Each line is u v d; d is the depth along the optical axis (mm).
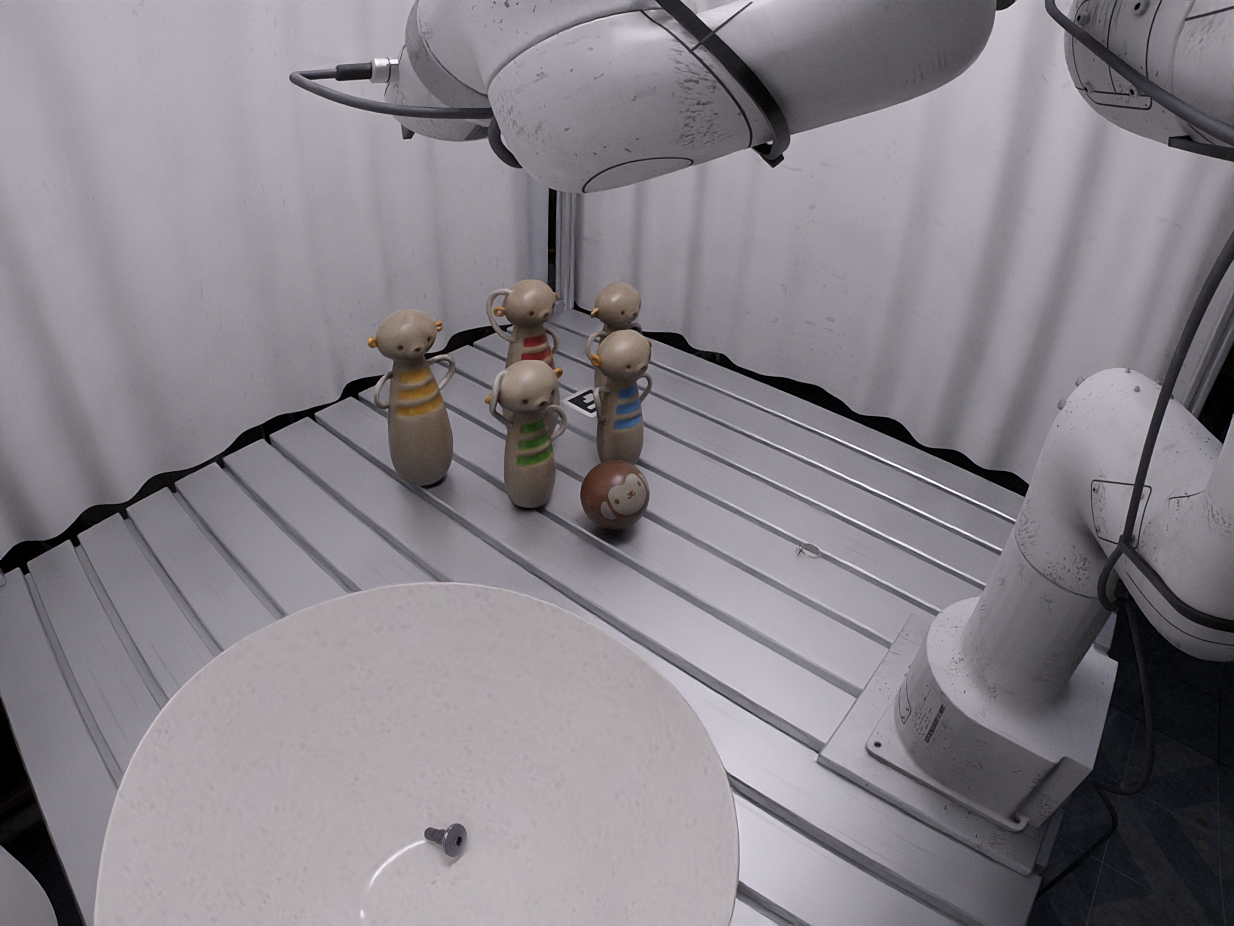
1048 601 339
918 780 421
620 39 179
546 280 1049
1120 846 1099
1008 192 600
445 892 354
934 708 404
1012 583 360
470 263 914
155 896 248
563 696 386
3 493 533
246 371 718
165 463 670
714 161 799
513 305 648
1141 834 1116
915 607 569
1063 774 355
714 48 174
